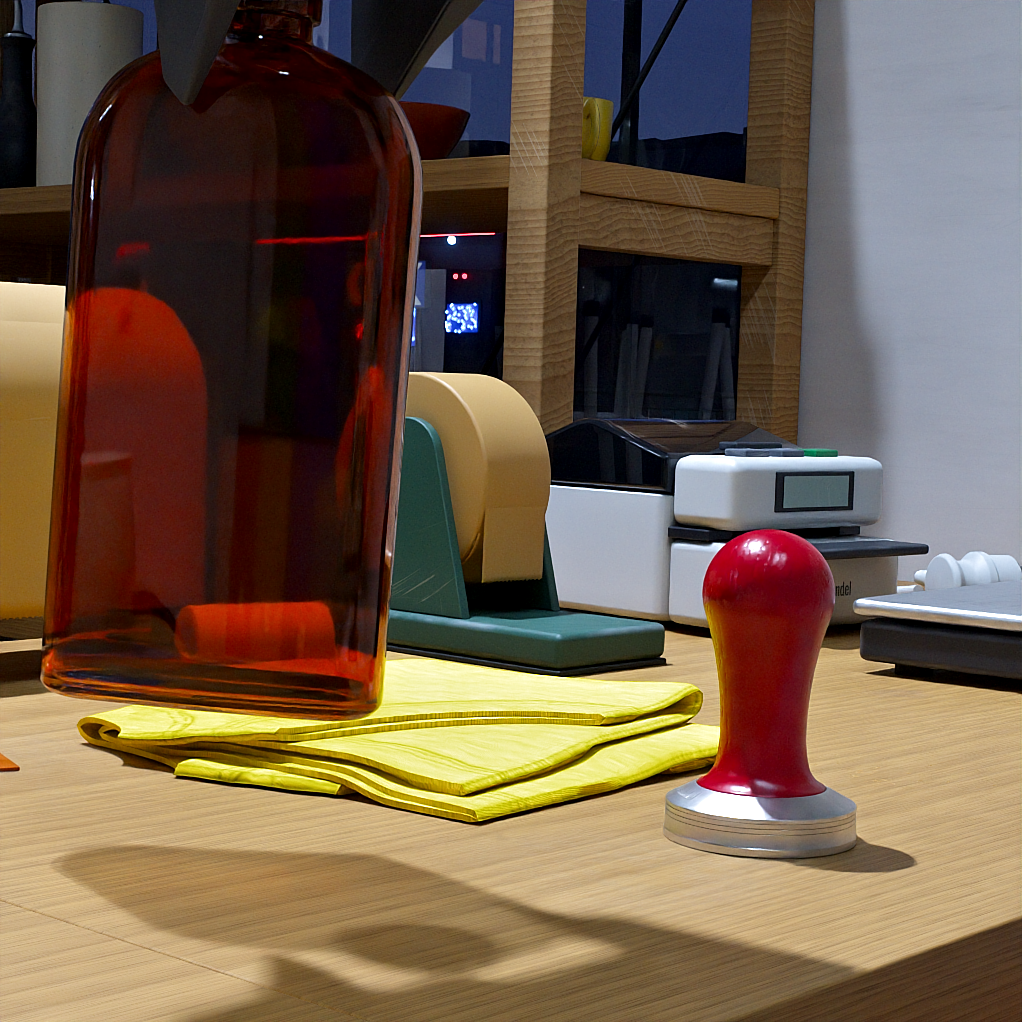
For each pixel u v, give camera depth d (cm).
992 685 96.4
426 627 99.9
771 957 49.0
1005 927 53.0
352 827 61.7
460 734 70.9
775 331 151.6
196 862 56.7
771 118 151.3
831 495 114.5
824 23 152.7
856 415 151.8
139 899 52.5
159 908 51.7
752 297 152.8
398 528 101.6
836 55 152.1
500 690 78.7
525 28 132.6
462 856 58.4
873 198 150.3
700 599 111.2
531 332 133.0
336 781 66.0
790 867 58.3
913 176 148.1
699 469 111.1
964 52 145.1
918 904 54.5
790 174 151.5
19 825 60.5
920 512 148.4
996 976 52.8
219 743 70.2
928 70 147.0
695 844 60.1
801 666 60.6
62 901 52.1
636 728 73.9
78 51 180.5
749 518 110.1
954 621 95.5
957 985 51.3
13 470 85.7
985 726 84.3
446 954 48.4
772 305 151.7
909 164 148.3
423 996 45.0
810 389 154.4
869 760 75.7
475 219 160.6
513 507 101.0
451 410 100.6
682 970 47.6
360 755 66.5
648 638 99.1
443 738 70.0
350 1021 43.1
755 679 60.5
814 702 89.4
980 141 144.4
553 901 53.6
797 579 59.9
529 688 79.4
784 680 60.4
